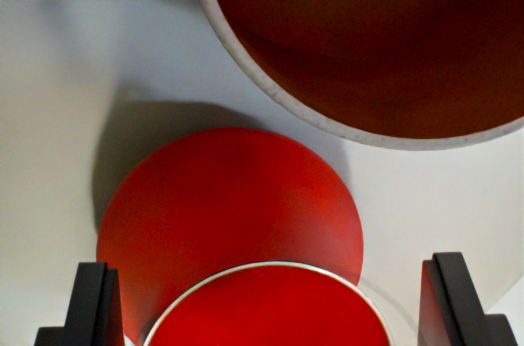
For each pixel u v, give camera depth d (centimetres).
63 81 24.7
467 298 19.2
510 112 18.3
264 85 17.2
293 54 23.3
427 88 20.9
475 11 23.5
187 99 25.3
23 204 25.5
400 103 20.1
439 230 27.3
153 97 25.1
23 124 24.9
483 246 27.6
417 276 27.6
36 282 26.2
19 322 26.5
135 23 24.5
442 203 27.1
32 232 25.8
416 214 27.1
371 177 26.6
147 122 25.3
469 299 19.1
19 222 25.6
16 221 25.6
